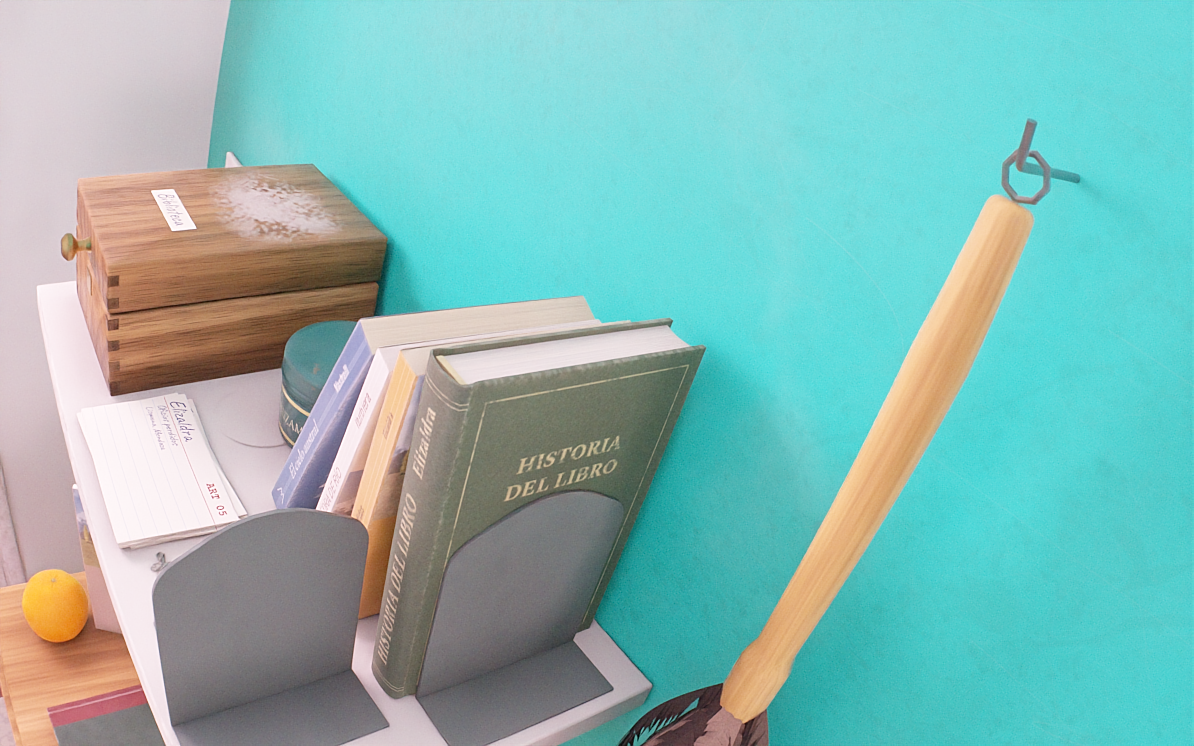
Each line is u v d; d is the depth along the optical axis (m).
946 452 0.308
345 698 0.386
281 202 0.604
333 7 0.658
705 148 0.380
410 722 0.389
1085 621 0.266
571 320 0.418
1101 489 0.260
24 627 0.737
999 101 0.271
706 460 0.406
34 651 0.719
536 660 0.444
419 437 0.326
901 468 0.265
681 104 0.387
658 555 0.440
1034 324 0.274
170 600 0.299
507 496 0.354
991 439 0.293
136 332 0.504
